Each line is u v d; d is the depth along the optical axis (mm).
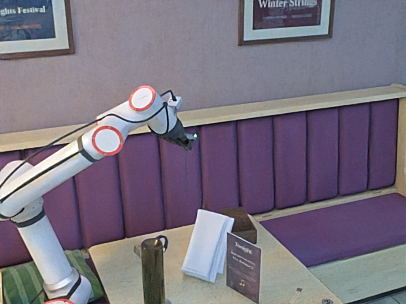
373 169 3048
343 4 2800
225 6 2550
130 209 2530
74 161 1360
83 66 2386
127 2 2365
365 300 2874
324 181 2919
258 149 2729
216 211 2704
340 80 2960
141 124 1442
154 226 2597
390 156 3079
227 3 2549
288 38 2712
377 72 3041
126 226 2558
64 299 1631
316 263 2508
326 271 2596
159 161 2550
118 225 2521
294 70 2822
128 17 2389
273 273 1870
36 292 2070
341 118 2902
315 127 2831
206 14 2526
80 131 2349
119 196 2509
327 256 2521
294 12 2688
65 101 2408
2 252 2346
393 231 2695
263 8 2614
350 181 2996
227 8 2557
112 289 1787
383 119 2994
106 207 2480
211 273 1821
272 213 2866
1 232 2328
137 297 1747
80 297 1682
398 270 2802
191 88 2627
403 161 3074
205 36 2562
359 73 2994
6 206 1411
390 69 3071
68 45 2313
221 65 2647
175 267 1906
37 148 2311
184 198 2631
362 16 2872
